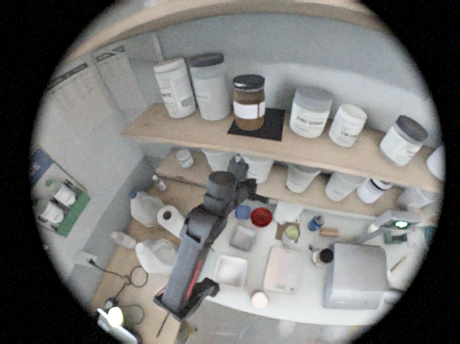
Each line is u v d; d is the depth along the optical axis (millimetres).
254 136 375
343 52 277
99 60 437
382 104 327
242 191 409
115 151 708
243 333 1000
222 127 412
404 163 275
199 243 280
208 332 1012
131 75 479
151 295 592
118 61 435
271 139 366
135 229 831
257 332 998
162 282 640
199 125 427
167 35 349
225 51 365
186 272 274
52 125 367
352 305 462
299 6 132
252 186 427
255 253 731
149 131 434
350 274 519
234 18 289
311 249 705
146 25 175
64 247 438
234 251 744
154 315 528
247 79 306
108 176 685
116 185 745
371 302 441
